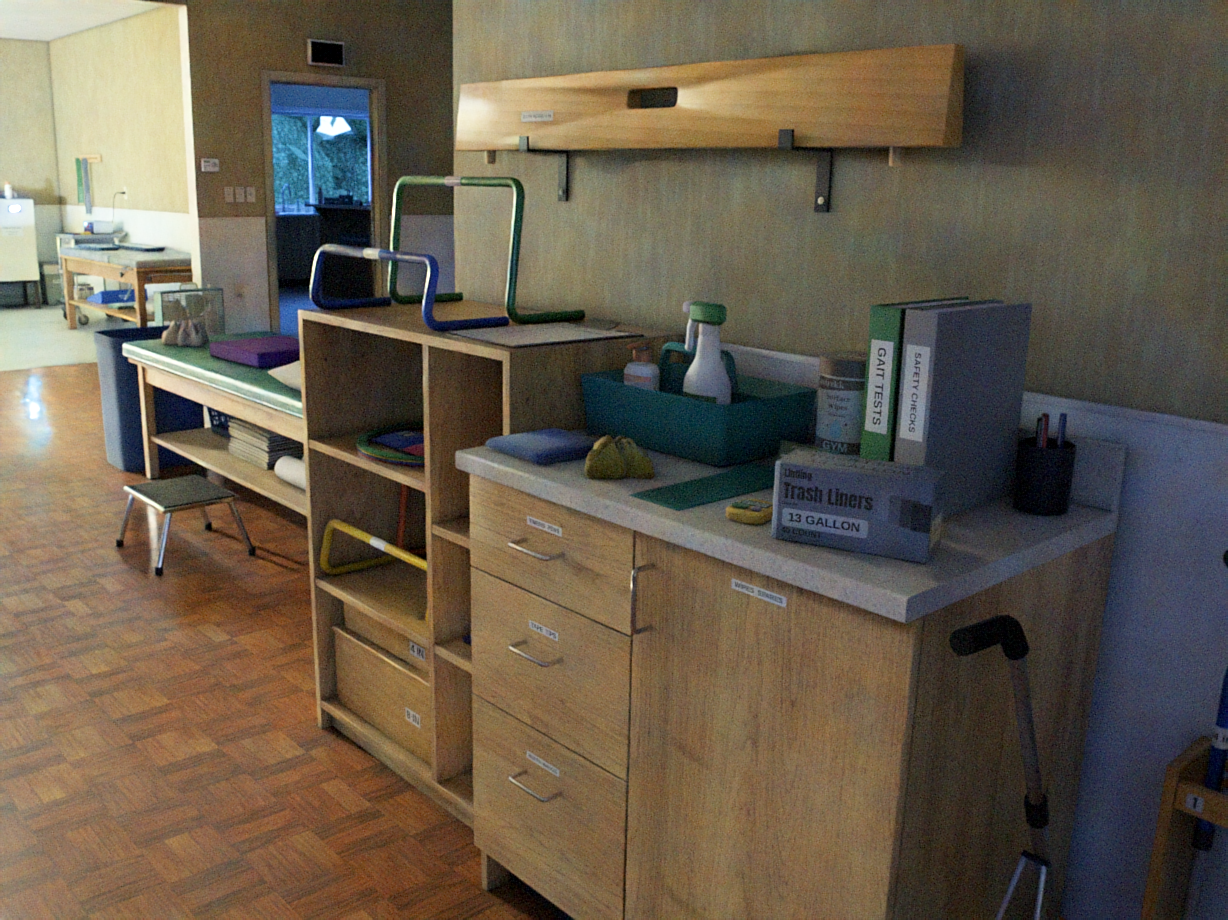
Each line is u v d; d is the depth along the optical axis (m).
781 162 2.034
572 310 2.423
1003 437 1.660
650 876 1.732
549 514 1.788
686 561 1.569
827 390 1.812
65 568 3.837
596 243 2.439
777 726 1.485
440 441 2.216
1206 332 1.529
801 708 1.448
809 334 2.045
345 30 8.833
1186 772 1.514
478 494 1.929
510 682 1.941
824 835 1.450
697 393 1.873
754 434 1.858
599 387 2.003
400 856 2.247
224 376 4.096
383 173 9.300
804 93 1.874
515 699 1.937
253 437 4.474
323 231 11.655
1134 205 1.577
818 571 1.361
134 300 9.590
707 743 1.591
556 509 1.772
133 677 3.016
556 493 1.722
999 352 1.603
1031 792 1.393
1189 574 1.587
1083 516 1.602
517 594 1.886
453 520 2.265
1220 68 1.463
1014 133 1.695
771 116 1.928
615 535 1.675
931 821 1.421
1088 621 1.639
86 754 2.604
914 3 1.786
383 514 2.767
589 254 2.461
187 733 2.721
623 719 1.724
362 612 2.613
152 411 4.928
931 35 1.773
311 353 2.551
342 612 2.740
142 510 4.526
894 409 1.551
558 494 1.719
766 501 1.581
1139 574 1.642
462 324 2.215
